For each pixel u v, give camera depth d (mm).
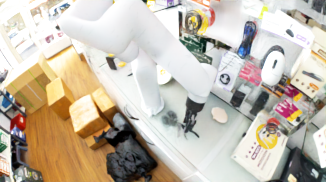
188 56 309
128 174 1016
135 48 428
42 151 1383
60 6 5305
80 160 1342
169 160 768
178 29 719
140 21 256
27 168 932
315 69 180
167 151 643
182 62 306
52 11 2953
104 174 1227
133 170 1026
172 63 310
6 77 1639
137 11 244
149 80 508
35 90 1833
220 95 731
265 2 287
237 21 429
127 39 243
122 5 230
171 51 308
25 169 884
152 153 1396
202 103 463
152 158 1278
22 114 1792
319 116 257
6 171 658
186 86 335
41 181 1012
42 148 1419
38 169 1163
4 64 2040
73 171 1226
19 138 1347
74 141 1536
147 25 266
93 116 1376
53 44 3374
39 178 1019
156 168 1266
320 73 169
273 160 350
